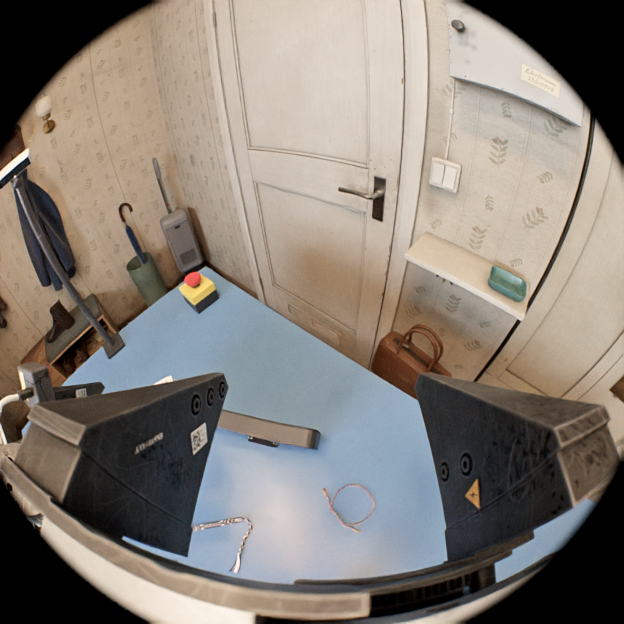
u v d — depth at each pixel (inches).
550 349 25.40
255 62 27.76
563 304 21.44
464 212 24.88
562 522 8.25
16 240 34.52
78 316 53.28
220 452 16.44
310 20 18.53
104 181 49.12
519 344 28.91
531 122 13.28
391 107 22.42
